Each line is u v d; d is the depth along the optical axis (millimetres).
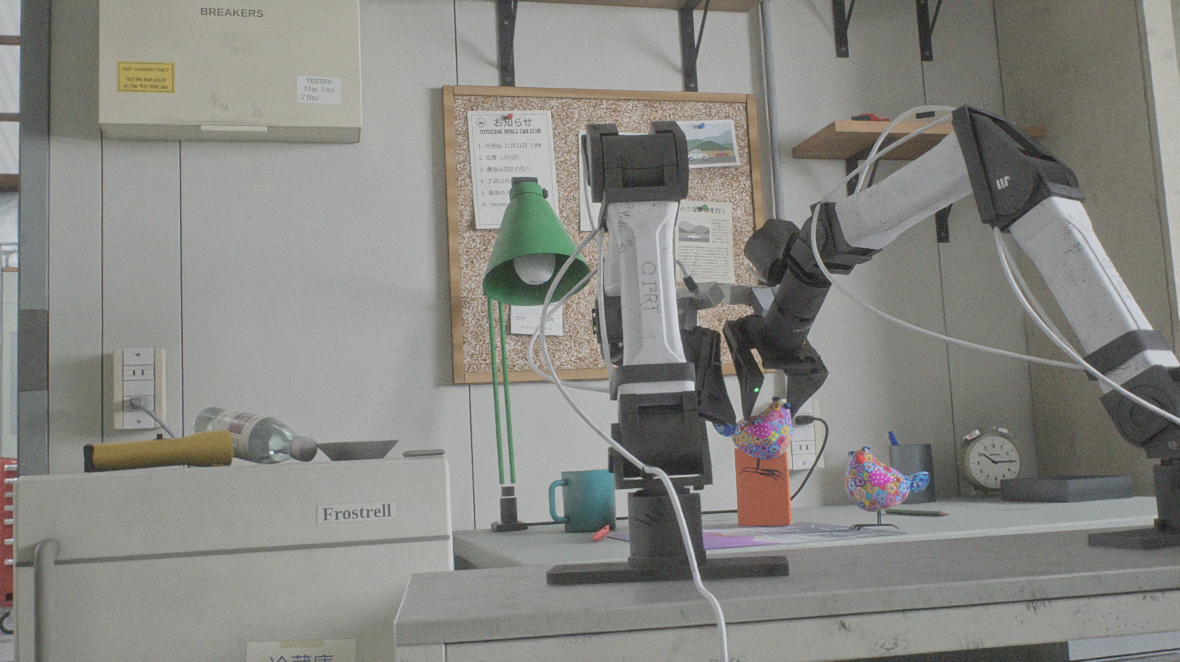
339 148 1924
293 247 1885
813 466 1906
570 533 1664
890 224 1278
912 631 808
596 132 1091
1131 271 1910
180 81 1779
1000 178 1141
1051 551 989
